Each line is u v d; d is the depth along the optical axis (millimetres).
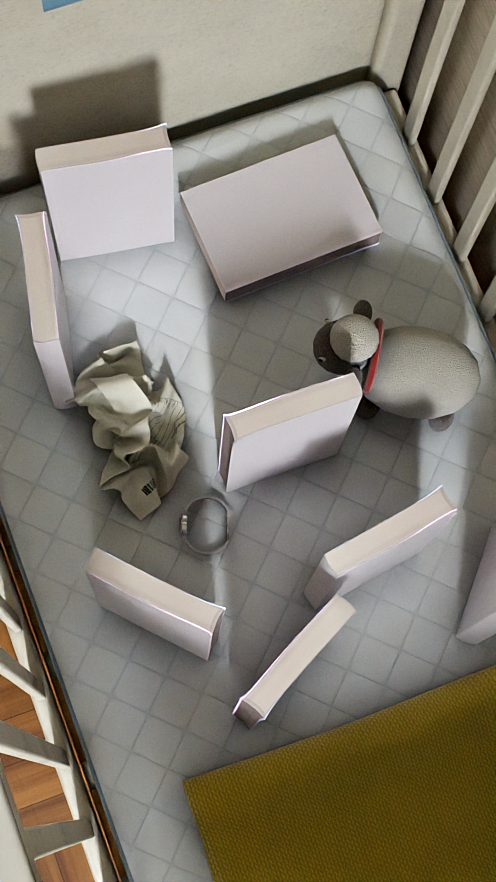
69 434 1279
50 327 1102
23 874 667
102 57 1209
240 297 1316
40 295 1107
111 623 1244
